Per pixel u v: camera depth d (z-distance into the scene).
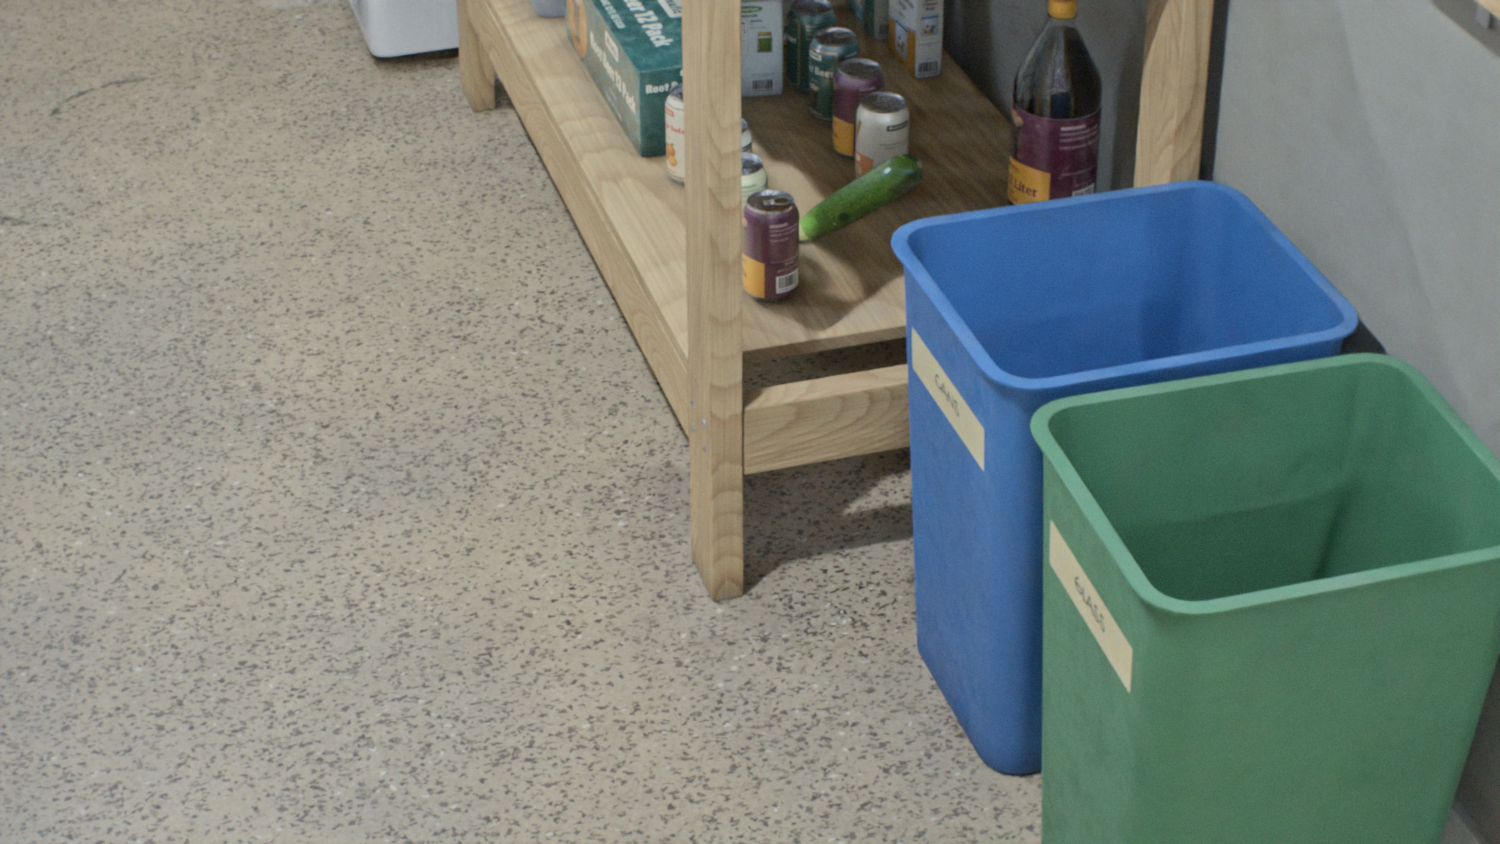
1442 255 2.383
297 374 3.373
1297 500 2.472
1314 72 2.569
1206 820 2.256
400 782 2.692
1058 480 2.297
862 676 2.839
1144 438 2.384
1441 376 2.424
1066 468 2.258
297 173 3.853
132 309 3.519
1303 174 2.635
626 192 3.205
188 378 3.367
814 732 2.759
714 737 2.753
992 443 2.453
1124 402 2.357
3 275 3.606
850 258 3.062
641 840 2.616
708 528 2.909
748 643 2.890
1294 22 2.591
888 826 2.631
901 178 2.967
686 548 3.043
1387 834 2.342
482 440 3.238
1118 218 2.694
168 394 3.334
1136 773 2.235
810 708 2.793
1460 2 2.265
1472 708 2.270
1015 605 2.549
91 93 4.107
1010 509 2.479
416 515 3.102
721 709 2.793
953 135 3.333
